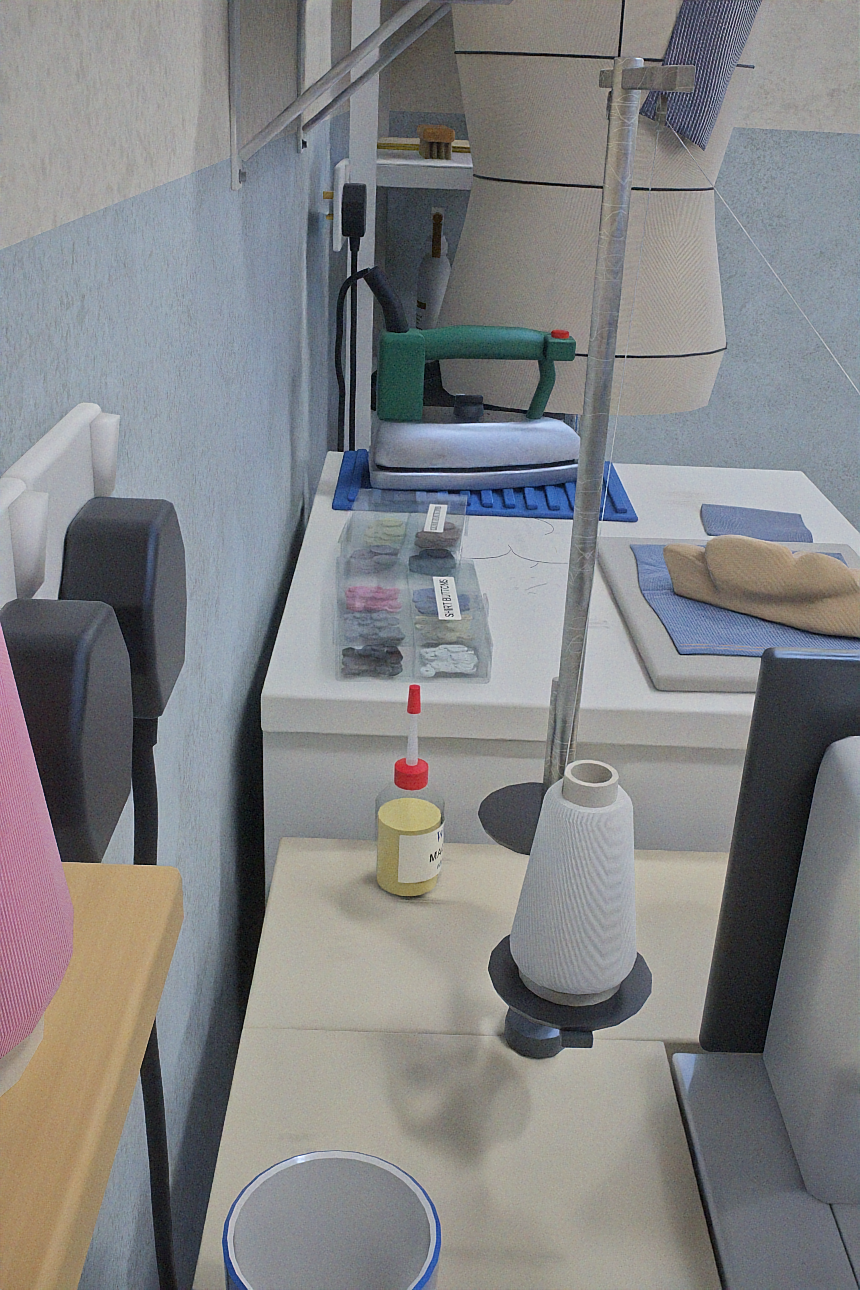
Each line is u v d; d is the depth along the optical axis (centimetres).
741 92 140.1
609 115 52.1
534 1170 62.9
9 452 39.2
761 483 139.5
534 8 131.8
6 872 15.1
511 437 128.5
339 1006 73.5
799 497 135.3
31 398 41.2
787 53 207.1
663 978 77.0
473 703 87.8
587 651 96.3
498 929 80.8
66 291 44.7
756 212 217.3
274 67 101.5
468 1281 56.8
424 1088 67.7
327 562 111.3
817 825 61.3
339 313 129.6
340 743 90.1
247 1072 68.3
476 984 75.8
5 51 37.1
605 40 131.4
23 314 40.0
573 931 54.7
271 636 116.6
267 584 111.7
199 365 72.6
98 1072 16.7
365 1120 65.5
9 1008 15.3
